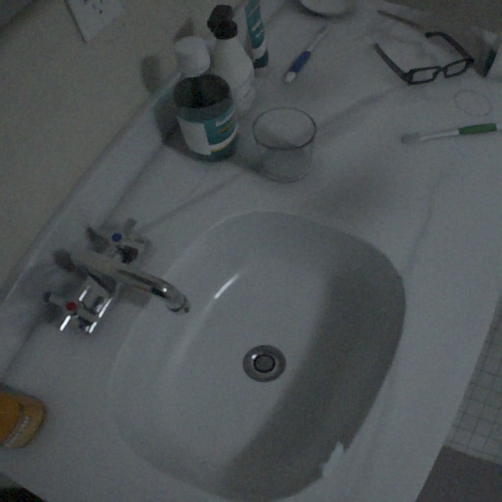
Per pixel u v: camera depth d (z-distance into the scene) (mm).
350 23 806
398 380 529
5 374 552
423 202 629
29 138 452
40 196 512
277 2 808
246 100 683
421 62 752
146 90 610
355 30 795
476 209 621
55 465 501
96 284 584
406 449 494
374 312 676
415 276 584
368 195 638
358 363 665
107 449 509
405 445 496
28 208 501
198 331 708
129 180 653
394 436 501
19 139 439
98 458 504
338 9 816
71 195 558
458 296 569
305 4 808
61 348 566
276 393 668
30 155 466
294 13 826
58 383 546
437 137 677
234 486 541
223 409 661
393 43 776
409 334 553
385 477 481
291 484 531
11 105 406
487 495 1148
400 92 720
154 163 680
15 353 558
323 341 697
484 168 650
